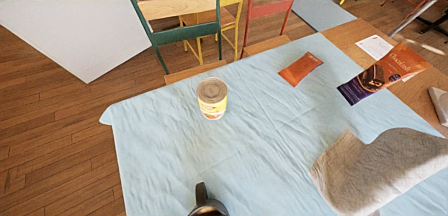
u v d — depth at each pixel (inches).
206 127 15.15
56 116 42.59
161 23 67.80
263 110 16.76
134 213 11.19
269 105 17.16
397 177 9.71
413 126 17.51
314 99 18.18
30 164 36.25
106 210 33.22
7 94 44.53
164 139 14.18
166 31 25.09
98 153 38.80
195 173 12.96
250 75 19.19
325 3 91.36
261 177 13.28
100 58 47.50
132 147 13.55
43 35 34.74
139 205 11.48
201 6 24.64
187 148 13.95
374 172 11.07
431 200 13.61
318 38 24.53
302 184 13.30
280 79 19.31
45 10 32.85
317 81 19.72
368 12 91.13
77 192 34.36
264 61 20.71
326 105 17.89
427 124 17.84
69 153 38.20
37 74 48.84
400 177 9.60
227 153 14.06
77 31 39.22
